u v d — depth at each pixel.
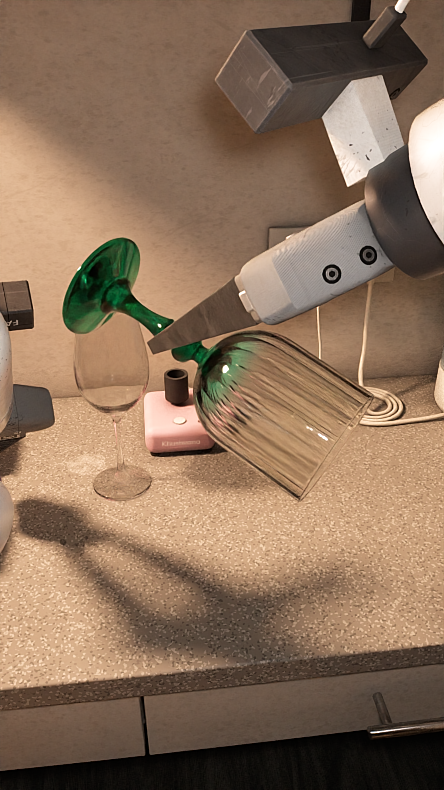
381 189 0.279
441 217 0.255
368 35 0.292
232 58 0.256
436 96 0.832
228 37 0.772
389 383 1.008
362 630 0.597
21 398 0.497
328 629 0.599
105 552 0.689
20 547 0.696
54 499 0.767
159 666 0.565
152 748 0.638
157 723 0.620
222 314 0.357
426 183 0.254
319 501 0.760
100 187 0.839
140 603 0.628
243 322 0.345
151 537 0.709
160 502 0.761
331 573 0.660
